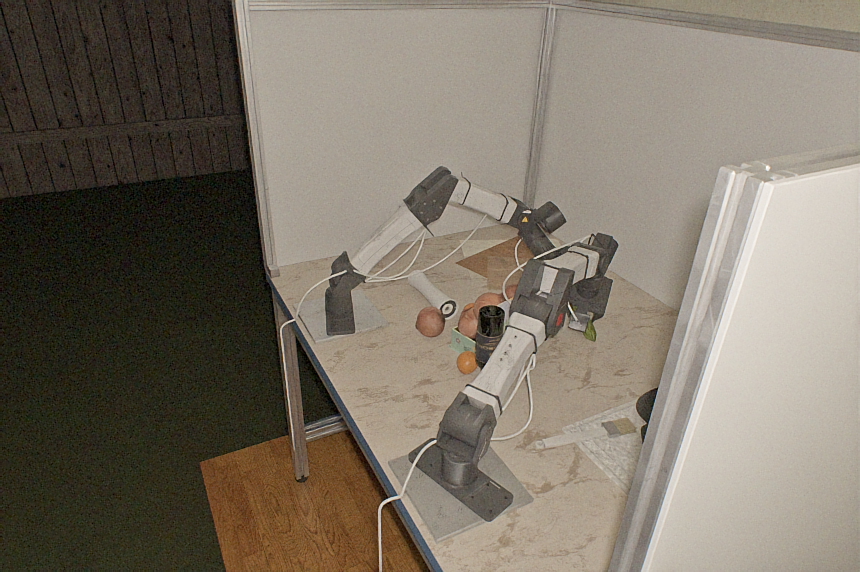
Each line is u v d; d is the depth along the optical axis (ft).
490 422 3.329
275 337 9.860
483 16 5.604
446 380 4.330
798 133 4.026
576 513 3.332
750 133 4.330
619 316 5.179
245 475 7.042
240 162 17.046
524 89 6.183
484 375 3.427
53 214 13.962
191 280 11.437
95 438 7.736
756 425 1.481
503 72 5.976
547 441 3.778
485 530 3.215
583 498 3.426
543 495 3.436
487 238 6.511
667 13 4.626
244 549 6.180
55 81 14.158
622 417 4.020
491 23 5.675
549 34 5.913
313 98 5.206
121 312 10.376
